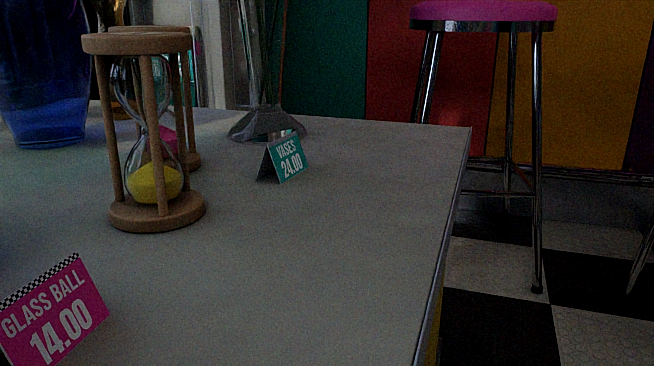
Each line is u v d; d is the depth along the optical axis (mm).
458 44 1530
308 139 584
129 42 299
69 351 224
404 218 368
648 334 1046
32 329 210
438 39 1085
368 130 628
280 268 297
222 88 956
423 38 1556
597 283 1238
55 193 414
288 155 456
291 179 450
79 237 336
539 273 1181
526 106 1526
